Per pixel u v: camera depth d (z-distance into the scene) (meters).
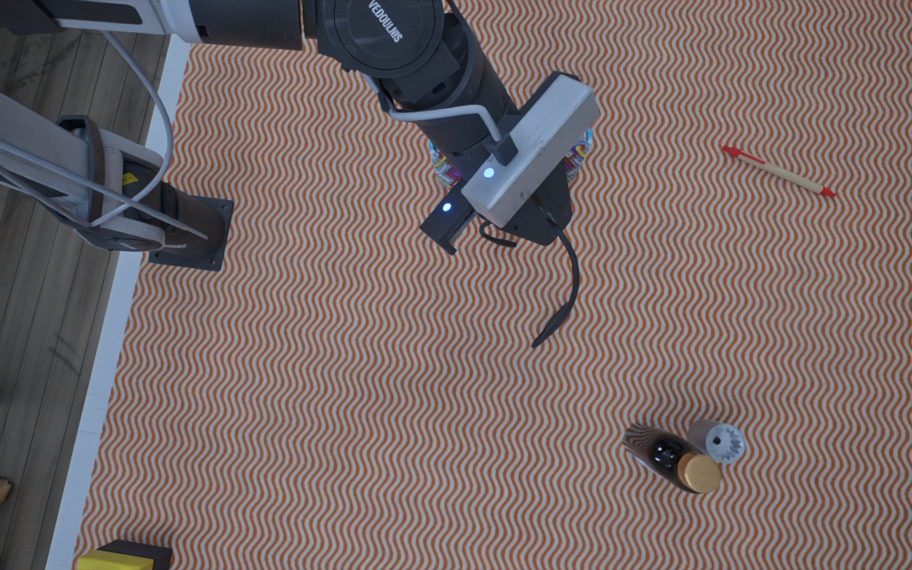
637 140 0.608
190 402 0.583
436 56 0.258
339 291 0.595
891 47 0.612
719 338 0.571
